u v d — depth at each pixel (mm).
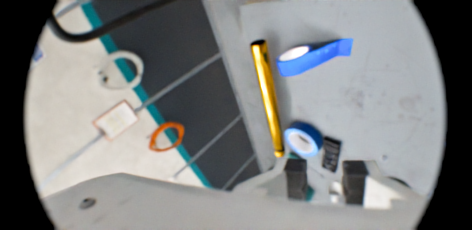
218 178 2749
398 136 372
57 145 1257
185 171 2260
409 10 228
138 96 1609
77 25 1133
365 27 298
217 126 2399
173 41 1671
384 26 274
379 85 342
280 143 655
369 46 313
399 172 421
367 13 282
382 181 63
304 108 538
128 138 1657
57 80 1150
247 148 3029
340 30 334
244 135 2863
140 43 1482
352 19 306
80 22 1140
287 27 413
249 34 509
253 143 3102
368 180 68
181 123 2009
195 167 2356
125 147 1661
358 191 73
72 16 1089
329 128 515
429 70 255
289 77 505
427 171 354
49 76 1103
